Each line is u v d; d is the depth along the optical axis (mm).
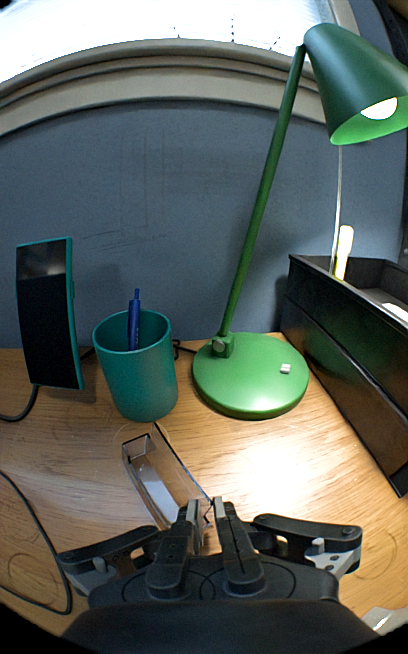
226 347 285
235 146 278
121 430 208
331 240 378
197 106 239
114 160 253
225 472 175
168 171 278
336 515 123
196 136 262
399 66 59
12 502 92
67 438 184
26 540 63
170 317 382
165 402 224
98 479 151
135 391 196
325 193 335
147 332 256
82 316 346
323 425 219
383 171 329
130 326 231
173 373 230
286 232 355
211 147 273
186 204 306
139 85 196
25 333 174
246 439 209
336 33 71
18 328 323
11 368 256
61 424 197
